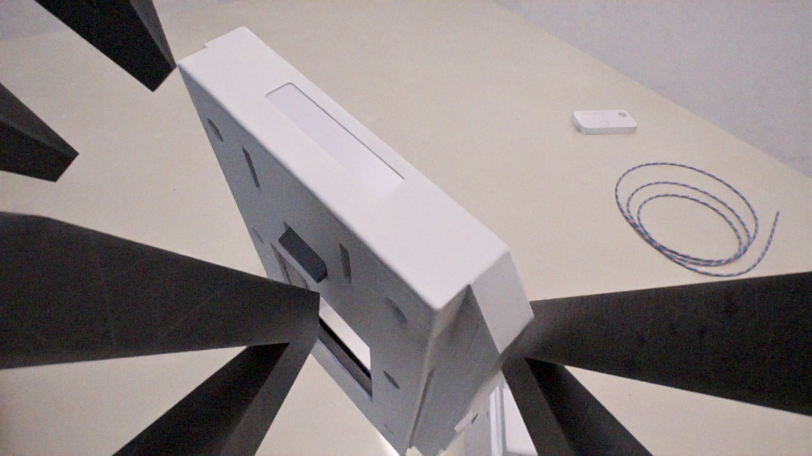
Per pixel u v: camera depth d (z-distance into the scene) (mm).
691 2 625
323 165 73
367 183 72
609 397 373
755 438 358
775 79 580
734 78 616
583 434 68
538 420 77
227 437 63
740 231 513
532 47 784
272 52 86
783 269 479
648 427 358
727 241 502
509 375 92
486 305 67
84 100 597
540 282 447
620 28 718
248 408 68
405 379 96
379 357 101
